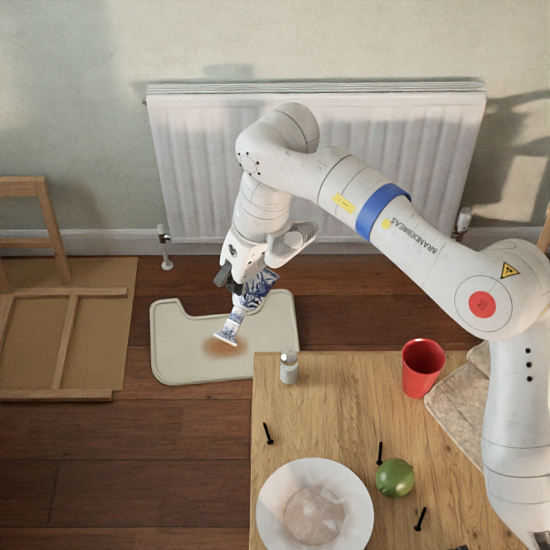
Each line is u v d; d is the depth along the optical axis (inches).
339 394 57.76
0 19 76.52
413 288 100.46
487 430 33.20
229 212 93.96
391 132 83.66
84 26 77.11
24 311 98.75
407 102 80.23
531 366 32.54
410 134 83.85
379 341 95.46
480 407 56.74
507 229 100.61
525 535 32.97
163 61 80.39
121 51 79.43
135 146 89.80
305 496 52.57
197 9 75.54
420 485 53.28
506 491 32.46
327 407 57.10
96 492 83.93
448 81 82.27
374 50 79.22
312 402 57.38
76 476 85.10
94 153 90.69
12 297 98.99
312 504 52.25
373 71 81.29
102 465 85.85
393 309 98.43
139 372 93.18
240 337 94.71
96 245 103.04
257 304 48.09
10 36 78.06
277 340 94.55
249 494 83.53
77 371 93.12
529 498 32.02
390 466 51.72
